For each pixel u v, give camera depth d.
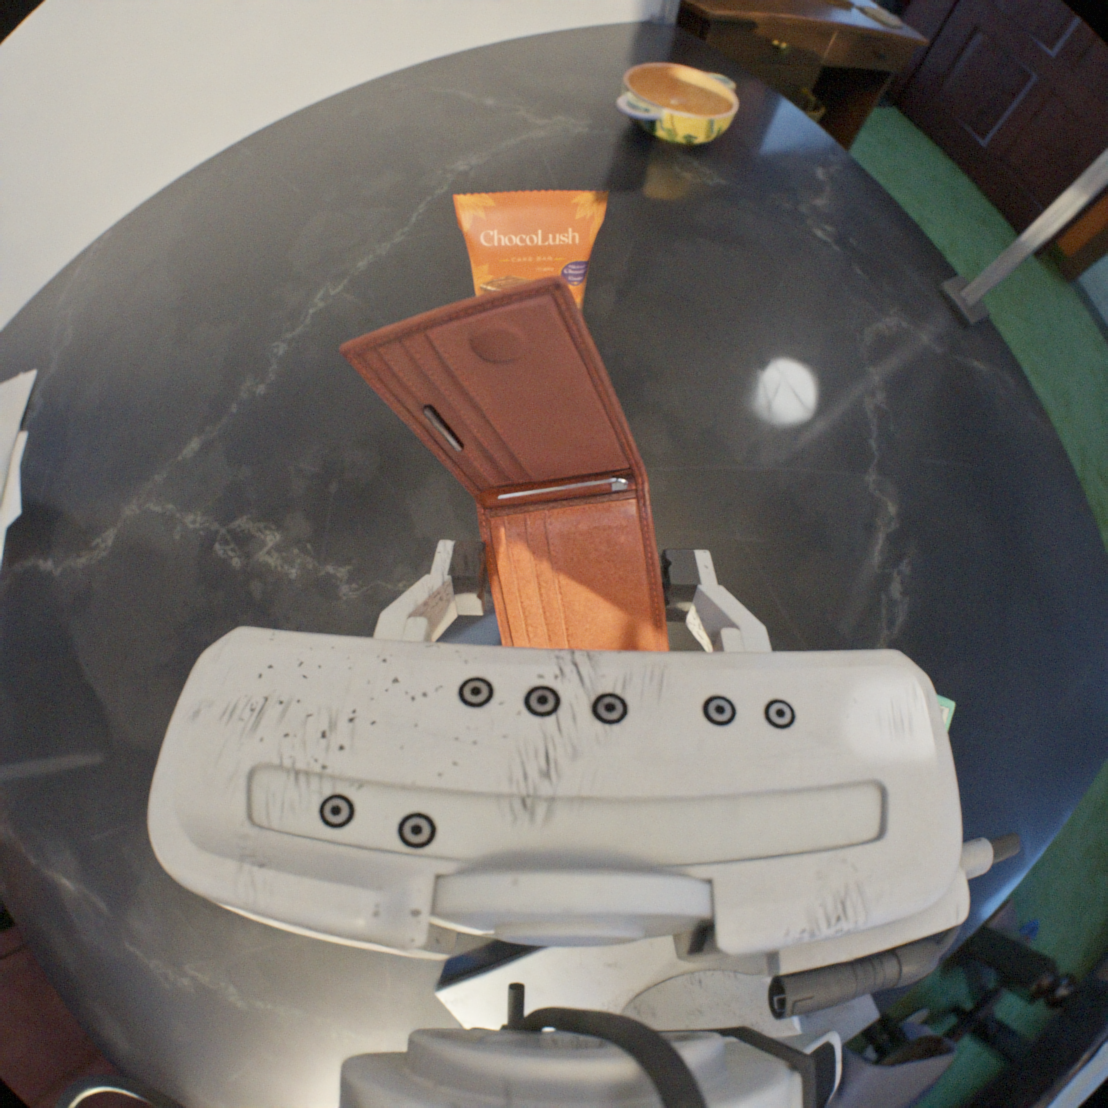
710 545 0.402
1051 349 1.365
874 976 0.079
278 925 0.089
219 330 0.420
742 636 0.142
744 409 0.422
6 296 0.388
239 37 0.320
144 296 0.427
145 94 0.310
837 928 0.080
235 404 0.408
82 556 0.379
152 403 0.406
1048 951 0.975
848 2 0.636
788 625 0.394
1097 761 0.380
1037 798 0.373
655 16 0.529
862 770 0.104
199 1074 0.287
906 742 0.108
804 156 0.490
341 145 0.466
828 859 0.090
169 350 0.416
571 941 0.094
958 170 1.529
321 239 0.439
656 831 0.099
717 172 0.473
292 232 0.441
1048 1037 0.347
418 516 0.397
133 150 0.372
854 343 0.441
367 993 0.330
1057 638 0.402
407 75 0.495
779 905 0.084
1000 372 0.451
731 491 0.409
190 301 0.425
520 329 0.104
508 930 0.089
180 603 0.378
